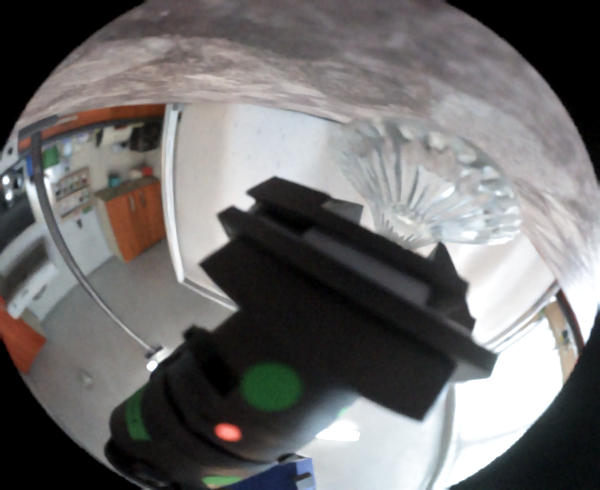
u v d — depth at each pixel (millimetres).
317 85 72
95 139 668
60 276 711
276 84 85
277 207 67
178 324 1143
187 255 510
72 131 277
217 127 258
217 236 410
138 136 897
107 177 983
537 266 196
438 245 79
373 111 94
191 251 490
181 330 1114
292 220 72
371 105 81
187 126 284
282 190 70
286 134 254
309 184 305
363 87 56
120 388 538
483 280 268
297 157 278
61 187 559
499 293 282
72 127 267
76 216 775
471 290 292
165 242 1783
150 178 1353
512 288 261
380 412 855
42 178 58
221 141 270
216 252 56
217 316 1316
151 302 1193
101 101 70
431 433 577
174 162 1238
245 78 76
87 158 692
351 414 845
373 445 588
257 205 72
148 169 1228
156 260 1550
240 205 345
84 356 538
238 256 54
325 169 281
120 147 935
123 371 655
